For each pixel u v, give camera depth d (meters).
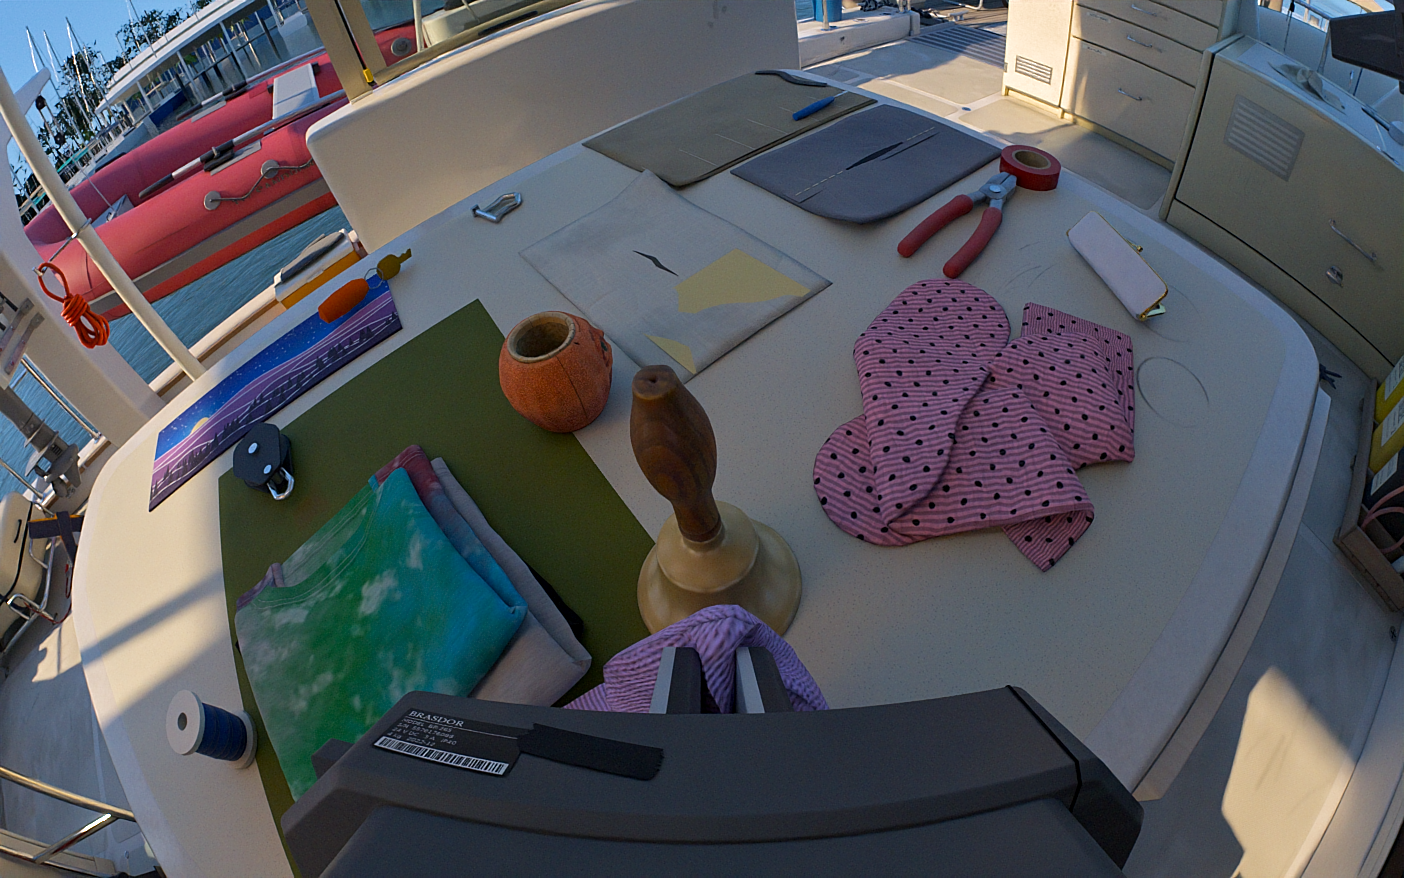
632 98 1.080
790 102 0.617
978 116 2.014
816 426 0.331
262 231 1.787
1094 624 0.225
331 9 0.695
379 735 0.058
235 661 0.282
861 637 0.251
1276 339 0.297
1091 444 0.274
